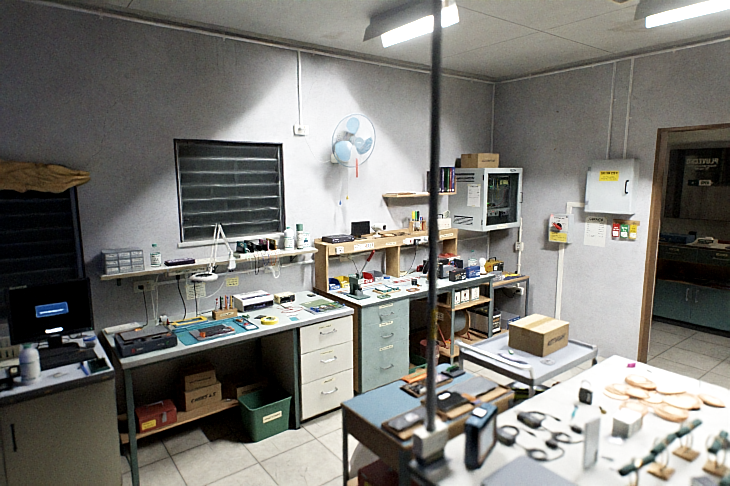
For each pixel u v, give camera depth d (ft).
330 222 12.560
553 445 5.345
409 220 14.360
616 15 9.714
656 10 8.245
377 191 13.440
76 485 7.425
